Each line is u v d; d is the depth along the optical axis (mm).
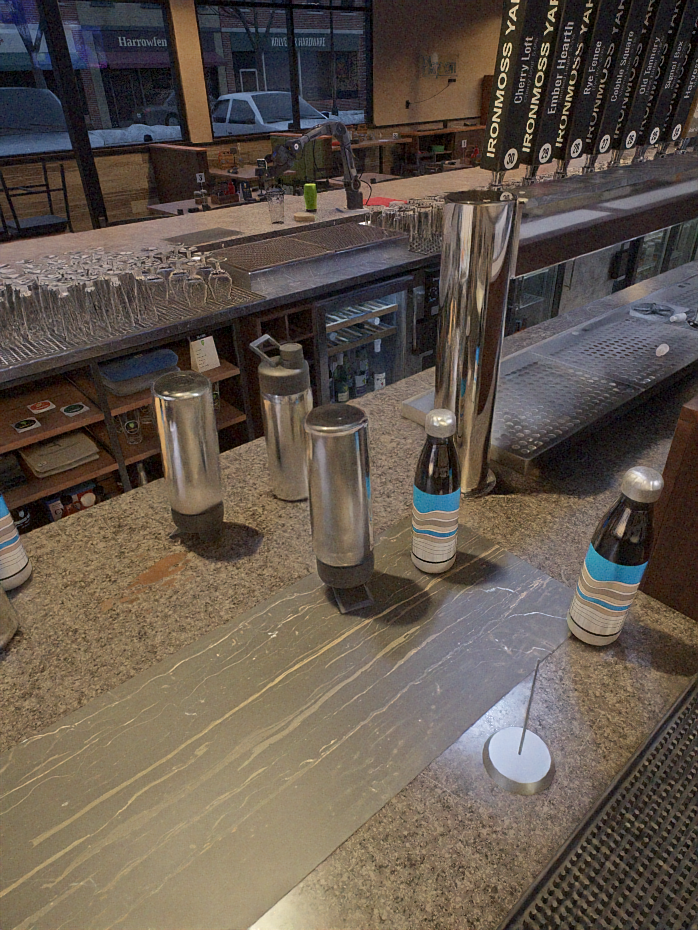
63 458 2289
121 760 694
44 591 934
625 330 1705
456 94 10023
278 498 1122
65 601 914
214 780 671
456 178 4205
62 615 890
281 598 903
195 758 693
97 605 905
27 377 1983
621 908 555
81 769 687
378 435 1308
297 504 1105
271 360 987
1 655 831
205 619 875
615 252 4047
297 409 1011
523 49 895
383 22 8645
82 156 5589
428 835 617
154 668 802
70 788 668
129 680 787
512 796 648
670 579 848
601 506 1071
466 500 1099
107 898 577
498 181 1019
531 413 1309
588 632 795
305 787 661
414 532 909
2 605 827
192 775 677
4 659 825
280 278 2564
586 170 1178
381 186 4005
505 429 1254
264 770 679
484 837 614
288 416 1013
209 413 892
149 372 2323
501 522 1042
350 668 792
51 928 557
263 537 1028
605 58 1026
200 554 996
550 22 931
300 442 1046
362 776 669
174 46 7065
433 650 813
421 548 909
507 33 892
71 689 780
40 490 2175
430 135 9481
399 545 997
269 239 2919
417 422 1344
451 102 10021
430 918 556
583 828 612
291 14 7791
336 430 741
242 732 719
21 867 602
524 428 1255
